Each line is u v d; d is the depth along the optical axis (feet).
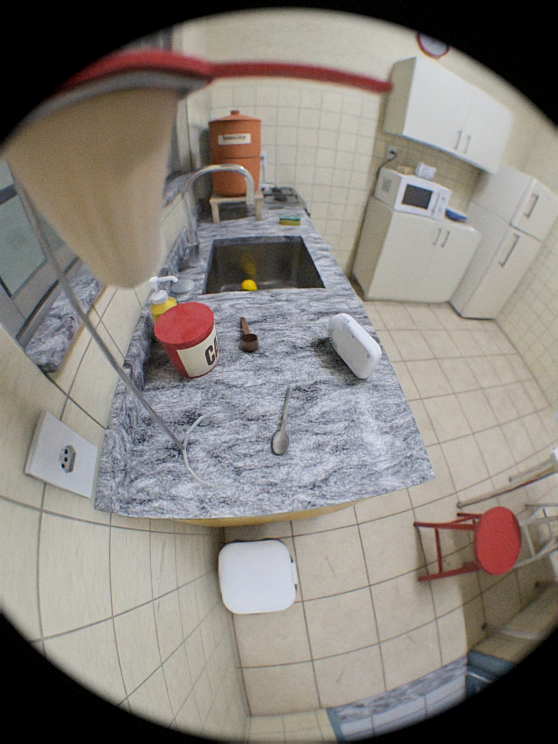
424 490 3.829
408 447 1.355
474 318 7.075
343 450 1.339
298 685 1.857
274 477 1.235
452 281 6.319
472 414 4.804
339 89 3.065
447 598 2.605
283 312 1.997
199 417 1.413
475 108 2.388
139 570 1.047
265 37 1.921
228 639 2.204
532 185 2.952
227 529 3.392
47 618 0.326
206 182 4.013
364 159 4.550
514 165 3.892
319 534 3.418
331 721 1.226
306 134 4.006
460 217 4.927
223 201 2.949
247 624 2.501
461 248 5.337
